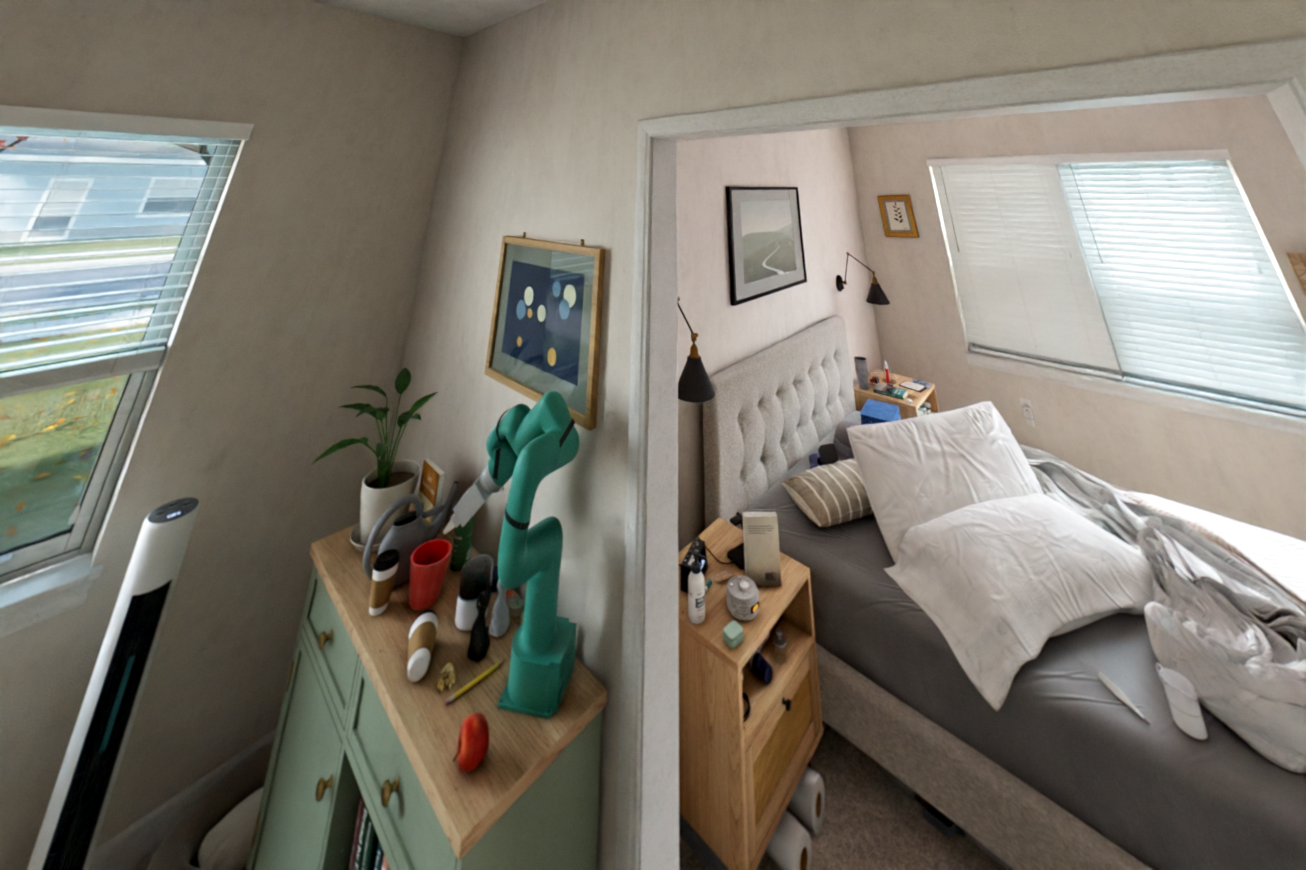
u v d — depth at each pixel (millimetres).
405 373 1761
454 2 2222
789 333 2997
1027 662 1443
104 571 1419
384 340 2088
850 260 3958
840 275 3714
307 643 1334
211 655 1526
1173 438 2805
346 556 1408
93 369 1509
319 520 1791
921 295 3857
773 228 3136
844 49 1131
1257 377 2693
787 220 3302
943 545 1733
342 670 1198
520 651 1046
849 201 4260
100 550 1423
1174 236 3070
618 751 1003
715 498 2055
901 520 1891
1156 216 3145
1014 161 3696
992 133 3859
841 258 3838
